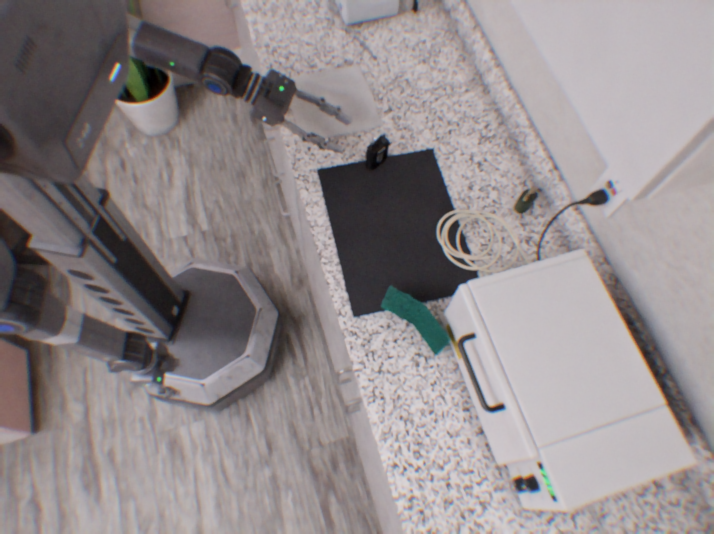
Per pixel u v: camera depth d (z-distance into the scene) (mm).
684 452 789
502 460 912
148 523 1707
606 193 988
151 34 1013
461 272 1113
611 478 771
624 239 988
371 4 1356
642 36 405
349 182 1196
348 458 1805
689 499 948
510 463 925
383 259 1120
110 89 753
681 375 935
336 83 1314
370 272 1107
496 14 1218
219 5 2148
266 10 1413
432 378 1023
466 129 1270
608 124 468
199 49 1028
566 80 509
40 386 1874
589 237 1069
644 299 978
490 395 884
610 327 866
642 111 425
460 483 948
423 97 1306
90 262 1139
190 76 1051
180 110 2387
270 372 1839
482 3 1266
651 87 410
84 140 712
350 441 1828
